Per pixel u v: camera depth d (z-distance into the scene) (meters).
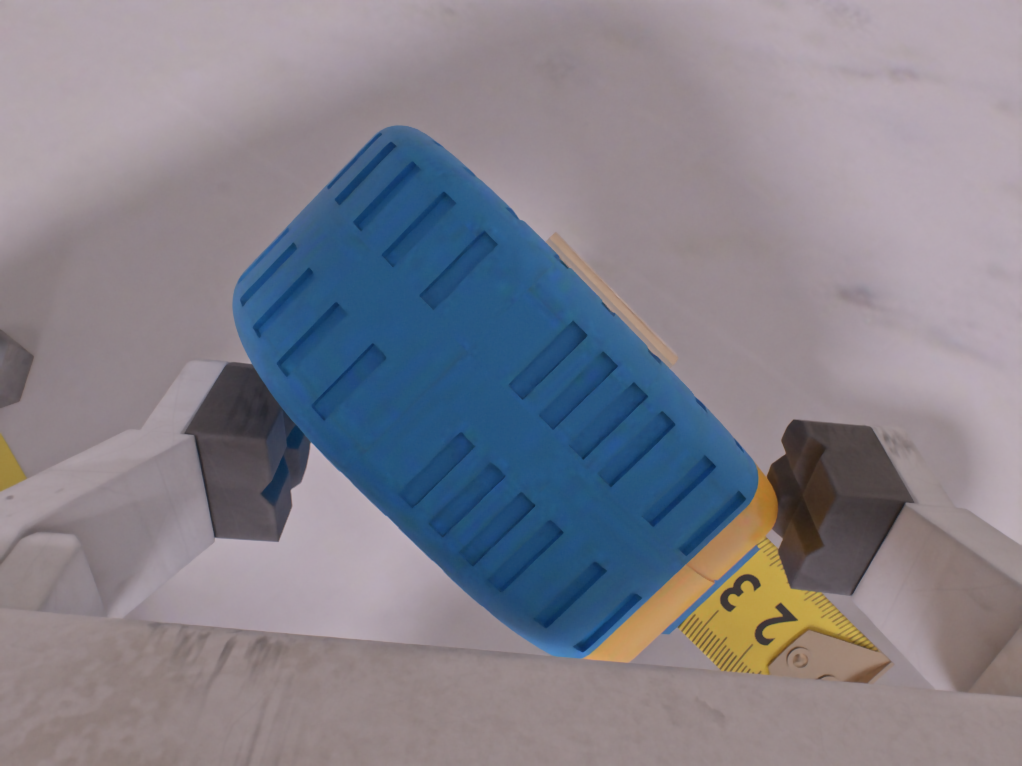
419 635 0.255
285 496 0.097
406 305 0.077
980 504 0.282
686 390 0.080
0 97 0.299
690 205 0.308
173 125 0.301
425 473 0.078
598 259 0.298
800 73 0.330
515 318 0.076
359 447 0.077
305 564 0.258
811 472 0.098
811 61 0.332
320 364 0.078
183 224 0.290
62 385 0.269
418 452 0.077
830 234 0.309
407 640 0.254
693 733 0.052
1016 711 0.057
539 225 0.300
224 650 0.054
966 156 0.324
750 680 0.057
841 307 0.300
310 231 0.086
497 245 0.076
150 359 0.274
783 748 0.052
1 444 0.262
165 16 0.314
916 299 0.303
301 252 0.085
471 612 0.258
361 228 0.082
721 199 0.309
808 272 0.303
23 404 0.266
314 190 0.297
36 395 0.268
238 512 0.093
